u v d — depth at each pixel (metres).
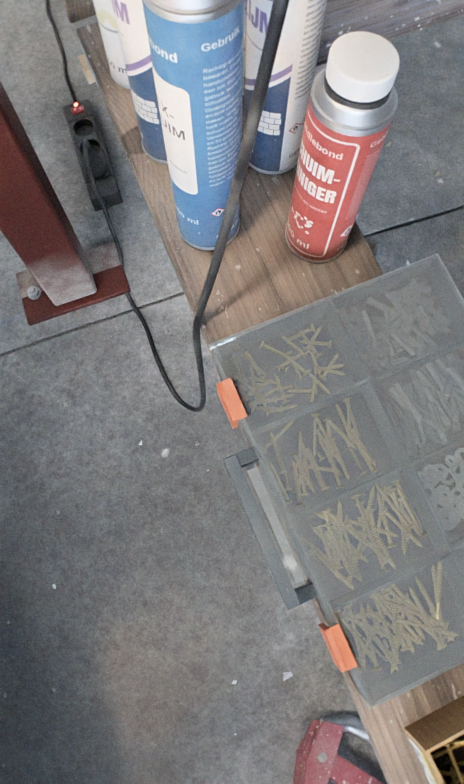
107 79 0.652
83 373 0.999
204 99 0.382
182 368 0.999
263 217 0.604
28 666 0.882
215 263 0.471
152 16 0.325
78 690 0.873
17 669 0.881
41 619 0.900
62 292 0.973
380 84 0.359
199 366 0.692
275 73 0.474
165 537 0.931
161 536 0.931
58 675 0.879
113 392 0.990
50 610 0.904
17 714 0.864
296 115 0.532
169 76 0.367
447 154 1.101
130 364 1.002
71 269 0.913
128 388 0.991
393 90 0.387
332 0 0.768
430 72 1.153
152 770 0.843
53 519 0.939
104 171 1.044
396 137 1.111
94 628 0.897
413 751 0.478
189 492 0.948
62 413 0.982
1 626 0.898
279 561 0.491
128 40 0.462
